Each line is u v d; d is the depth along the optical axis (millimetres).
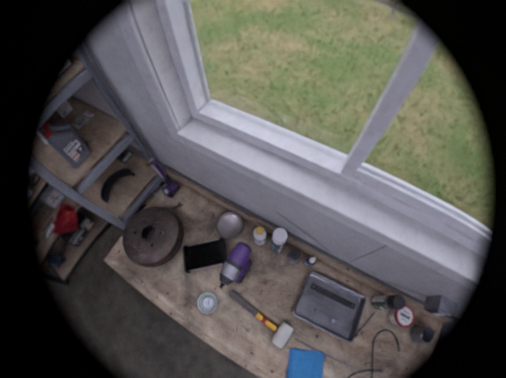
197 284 1005
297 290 995
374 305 926
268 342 889
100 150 895
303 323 926
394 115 378
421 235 545
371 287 992
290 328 868
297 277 1024
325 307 955
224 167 800
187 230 1134
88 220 1876
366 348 866
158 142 959
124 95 745
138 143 1015
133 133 959
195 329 909
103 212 987
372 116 414
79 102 1074
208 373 1495
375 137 441
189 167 1011
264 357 859
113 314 1673
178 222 1018
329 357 849
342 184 621
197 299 972
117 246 1084
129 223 992
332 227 733
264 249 1088
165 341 1596
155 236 961
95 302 1709
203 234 1124
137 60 505
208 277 1021
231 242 1105
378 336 889
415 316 921
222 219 1147
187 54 546
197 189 1188
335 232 752
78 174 834
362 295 940
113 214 1152
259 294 987
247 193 891
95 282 1795
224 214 1146
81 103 1068
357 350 864
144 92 652
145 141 1050
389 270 770
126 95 736
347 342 883
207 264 1018
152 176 1274
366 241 684
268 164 654
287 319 935
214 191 1110
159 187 1611
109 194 1213
